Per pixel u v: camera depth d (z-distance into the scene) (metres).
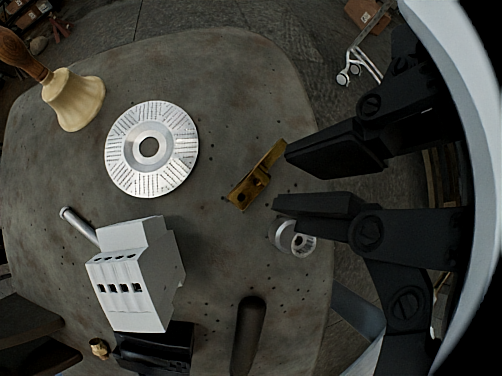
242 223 0.156
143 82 0.179
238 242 0.153
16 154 0.176
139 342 0.103
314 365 0.122
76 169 0.168
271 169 0.162
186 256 0.153
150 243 0.098
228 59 0.180
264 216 0.156
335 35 1.141
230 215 0.157
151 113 0.165
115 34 1.191
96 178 0.165
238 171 0.162
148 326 0.069
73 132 0.174
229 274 0.149
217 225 0.156
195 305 0.145
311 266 0.147
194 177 0.163
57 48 1.238
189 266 0.151
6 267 0.909
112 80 0.182
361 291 0.828
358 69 0.983
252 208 0.157
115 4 1.295
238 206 0.128
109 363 0.128
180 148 0.160
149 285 0.077
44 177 0.168
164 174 0.157
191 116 0.171
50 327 0.111
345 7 1.162
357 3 0.951
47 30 1.356
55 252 0.155
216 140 0.167
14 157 0.175
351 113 1.019
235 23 1.155
